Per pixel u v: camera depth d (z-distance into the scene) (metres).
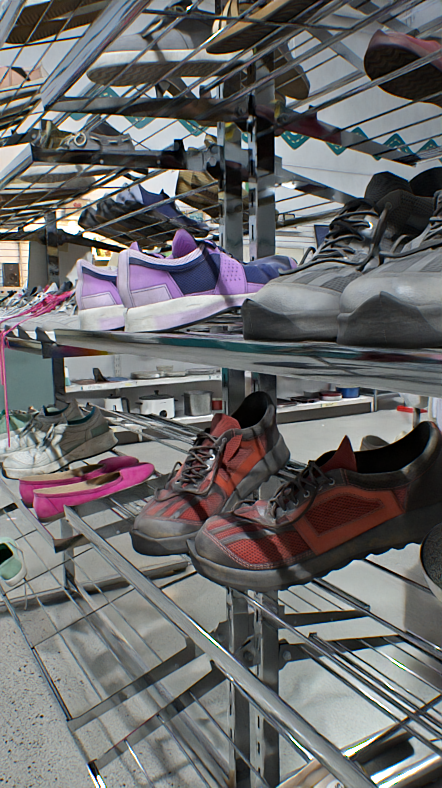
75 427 1.443
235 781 1.263
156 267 0.673
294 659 1.162
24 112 1.861
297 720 0.430
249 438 0.817
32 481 1.222
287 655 1.143
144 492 0.975
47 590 2.290
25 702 1.697
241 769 1.266
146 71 0.790
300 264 0.542
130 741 1.011
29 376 4.400
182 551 0.708
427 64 0.860
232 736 1.256
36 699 1.709
